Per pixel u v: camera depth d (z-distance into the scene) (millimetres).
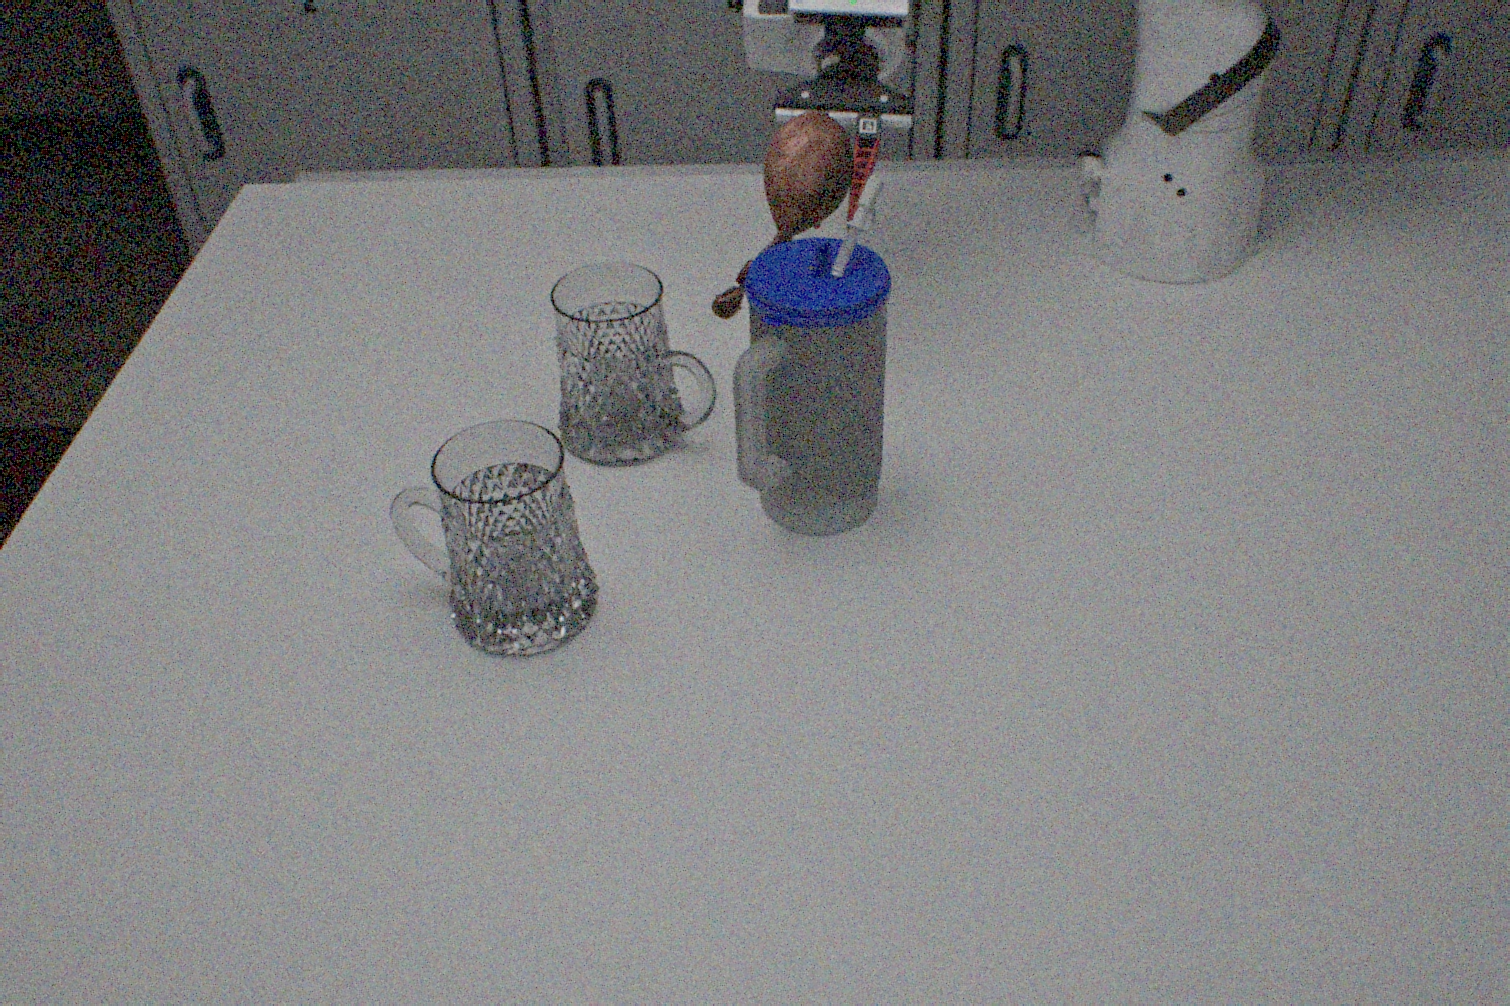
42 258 3203
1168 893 765
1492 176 1396
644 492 1050
